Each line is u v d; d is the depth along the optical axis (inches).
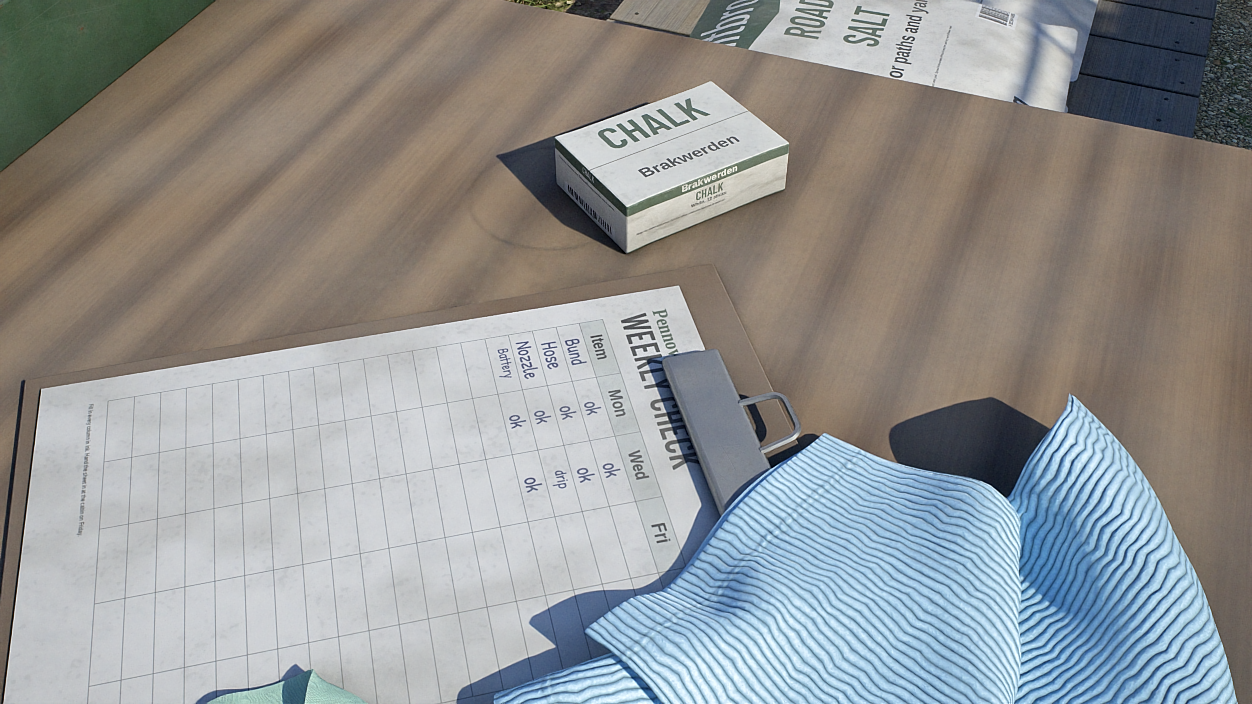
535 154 27.35
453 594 18.99
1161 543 18.15
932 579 18.28
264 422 21.51
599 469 20.72
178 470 20.76
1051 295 24.02
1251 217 25.67
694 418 21.12
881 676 17.41
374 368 22.42
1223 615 18.90
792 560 18.68
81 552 19.58
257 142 27.73
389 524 19.94
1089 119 28.19
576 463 20.82
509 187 26.52
